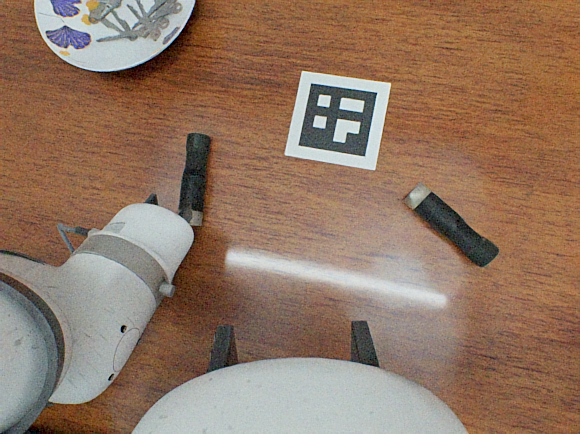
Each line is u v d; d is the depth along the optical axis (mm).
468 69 415
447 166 404
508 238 387
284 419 66
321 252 407
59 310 206
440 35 423
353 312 395
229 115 439
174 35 406
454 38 421
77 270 278
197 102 445
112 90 460
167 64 456
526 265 382
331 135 422
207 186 431
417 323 387
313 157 421
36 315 177
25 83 475
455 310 384
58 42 432
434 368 379
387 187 408
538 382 367
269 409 68
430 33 425
